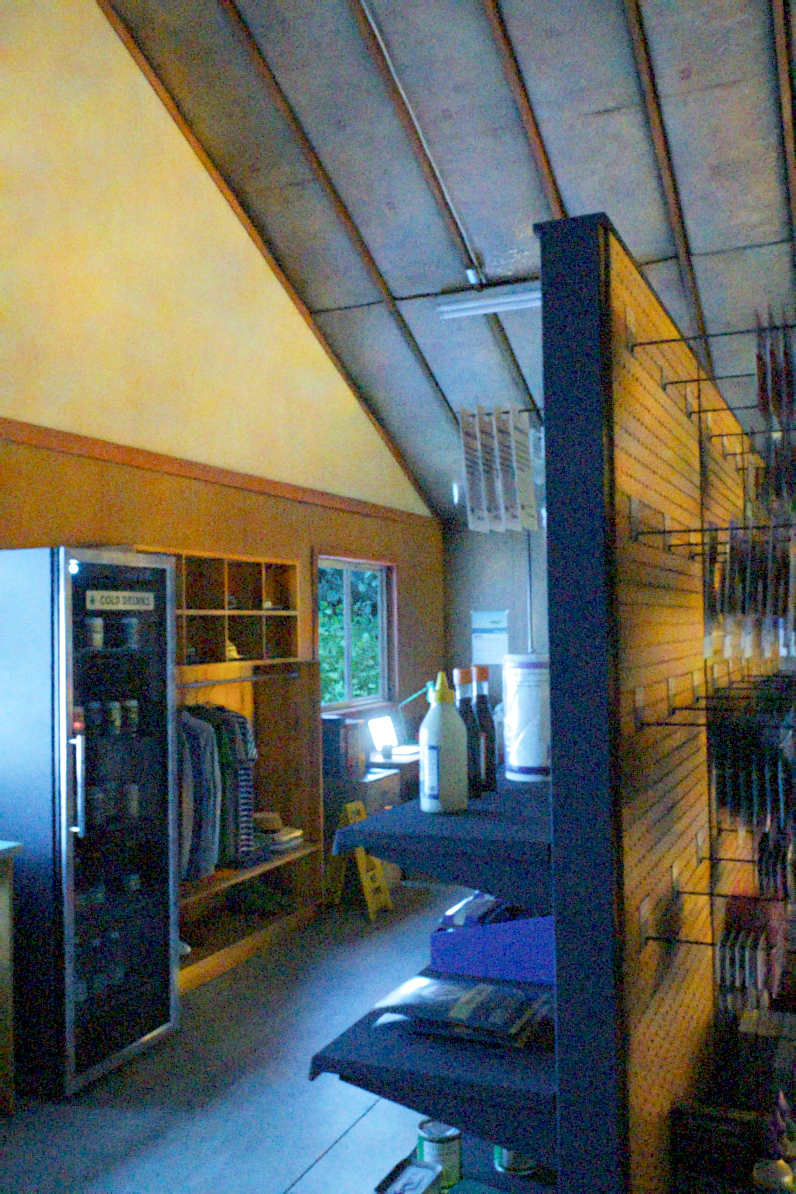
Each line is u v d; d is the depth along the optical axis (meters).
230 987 4.741
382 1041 1.344
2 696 3.728
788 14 4.512
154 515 5.225
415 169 5.557
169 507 5.340
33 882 3.654
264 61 5.149
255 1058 3.953
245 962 5.093
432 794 1.385
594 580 1.161
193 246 5.596
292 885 5.880
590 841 1.157
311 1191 3.014
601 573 1.158
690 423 1.718
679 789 1.523
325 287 6.462
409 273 6.239
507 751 1.686
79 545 4.720
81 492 4.742
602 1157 1.144
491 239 5.889
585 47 4.786
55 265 4.628
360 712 7.248
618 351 1.219
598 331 1.165
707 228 5.567
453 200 5.700
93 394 4.834
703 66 4.767
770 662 3.003
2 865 3.545
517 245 5.899
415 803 1.473
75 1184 3.073
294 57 5.070
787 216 5.443
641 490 1.323
